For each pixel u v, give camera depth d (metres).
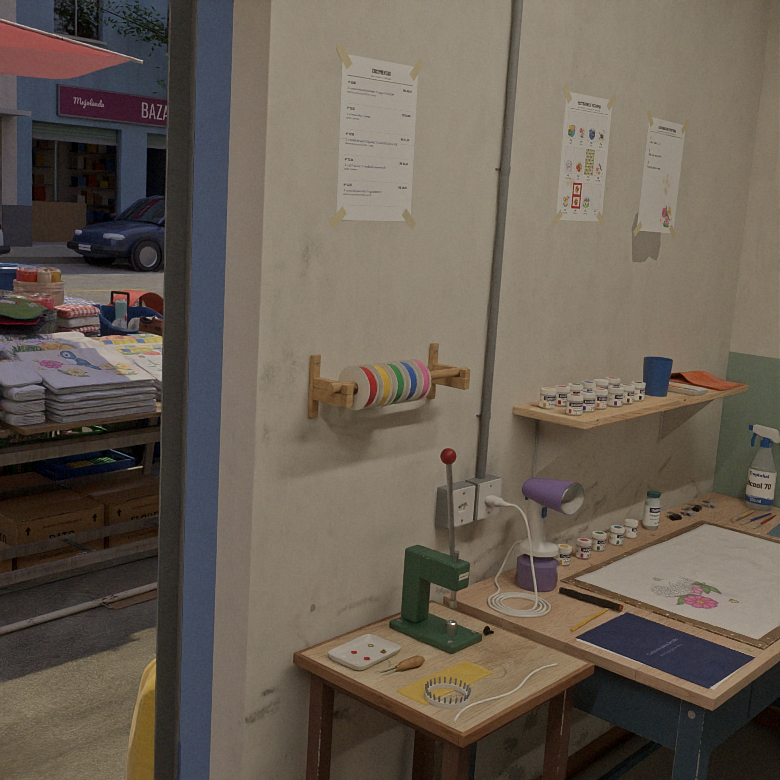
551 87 2.340
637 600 2.347
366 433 2.064
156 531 4.665
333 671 1.913
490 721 1.764
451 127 2.102
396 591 2.223
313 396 1.914
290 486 1.929
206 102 1.844
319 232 1.875
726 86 2.987
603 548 2.683
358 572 2.117
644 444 2.977
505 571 2.535
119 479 4.811
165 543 2.086
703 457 3.300
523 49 2.238
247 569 1.892
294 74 1.769
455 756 1.757
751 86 3.110
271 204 1.779
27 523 4.166
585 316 2.616
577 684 2.146
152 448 5.276
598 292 2.644
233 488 1.897
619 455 2.875
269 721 1.993
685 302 3.022
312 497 1.978
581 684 2.139
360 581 2.127
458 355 2.247
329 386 1.858
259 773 1.996
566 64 2.369
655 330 2.911
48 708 3.176
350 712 2.174
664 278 2.899
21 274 5.102
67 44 4.319
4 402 3.745
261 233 1.778
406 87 1.982
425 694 1.828
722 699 1.929
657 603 2.334
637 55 2.593
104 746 2.981
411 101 1.999
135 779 2.394
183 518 2.011
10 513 4.227
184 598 2.034
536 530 2.384
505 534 2.507
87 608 3.908
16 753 2.916
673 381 2.923
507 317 2.361
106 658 3.535
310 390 1.918
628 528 2.804
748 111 3.124
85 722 3.107
